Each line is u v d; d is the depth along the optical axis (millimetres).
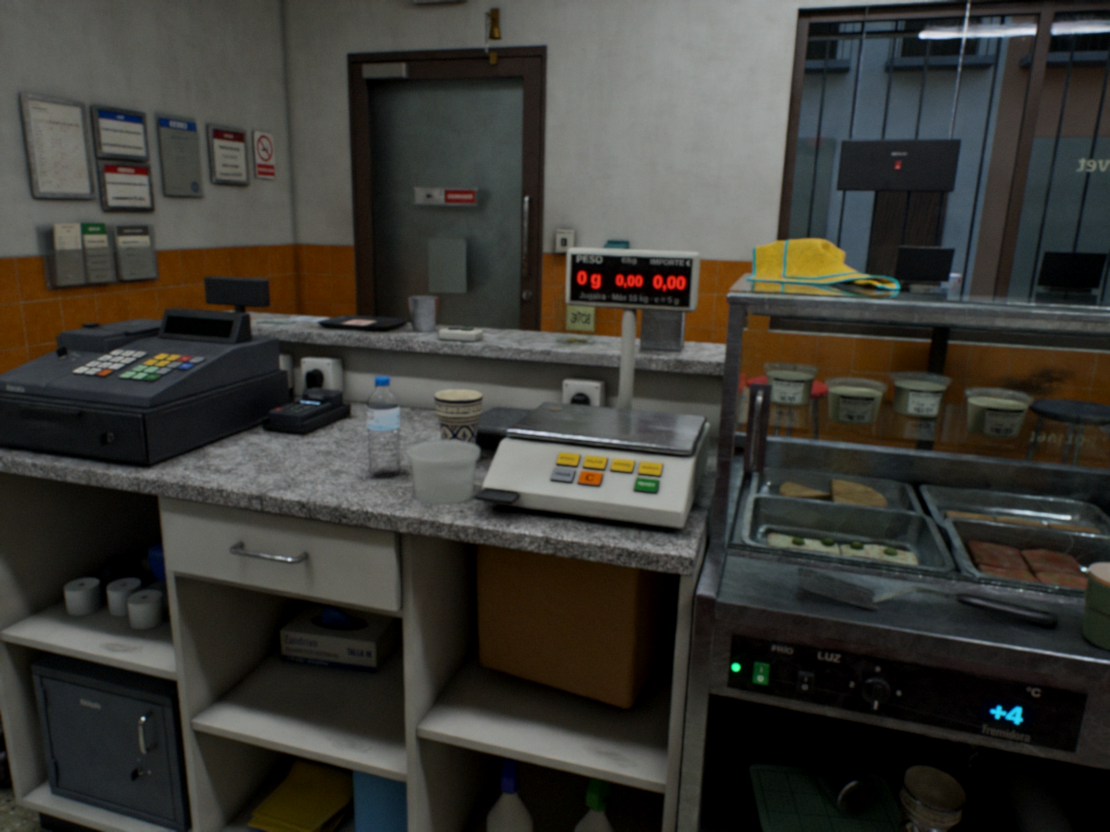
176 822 1622
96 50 2836
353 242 3969
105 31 2865
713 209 3418
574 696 1449
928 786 1235
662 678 1511
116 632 1629
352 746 1451
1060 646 1001
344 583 1299
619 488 1198
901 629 1035
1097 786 1228
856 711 1085
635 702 1435
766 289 1296
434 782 1456
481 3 3511
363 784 1534
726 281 3464
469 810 1660
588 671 1385
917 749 1483
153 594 1673
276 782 1775
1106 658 976
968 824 1301
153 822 1643
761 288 1312
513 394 1808
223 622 1577
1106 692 986
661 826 1673
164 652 1560
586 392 1701
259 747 1734
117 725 1609
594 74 3437
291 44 3825
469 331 1781
